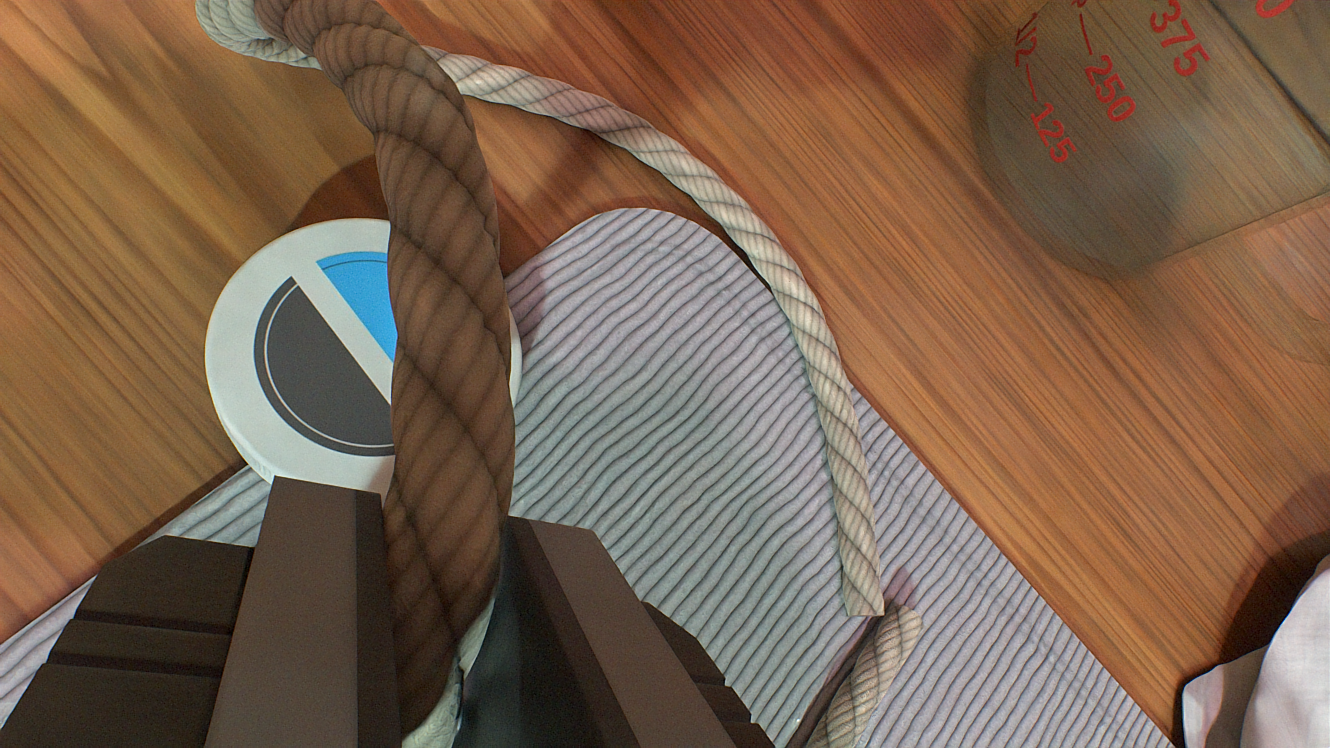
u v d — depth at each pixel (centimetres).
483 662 5.8
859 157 23.7
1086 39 21.4
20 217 15.2
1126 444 24.4
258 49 13.4
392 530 5.5
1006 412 23.0
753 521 18.6
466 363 5.8
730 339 19.7
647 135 20.1
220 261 16.3
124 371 15.2
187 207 16.4
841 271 22.2
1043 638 20.7
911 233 23.6
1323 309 30.2
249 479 15.0
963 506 21.5
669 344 19.1
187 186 16.5
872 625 19.0
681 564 17.7
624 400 18.3
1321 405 28.5
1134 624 22.5
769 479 19.1
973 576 20.4
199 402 15.5
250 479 15.0
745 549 18.3
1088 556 22.6
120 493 14.6
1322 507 26.9
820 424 20.0
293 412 13.9
